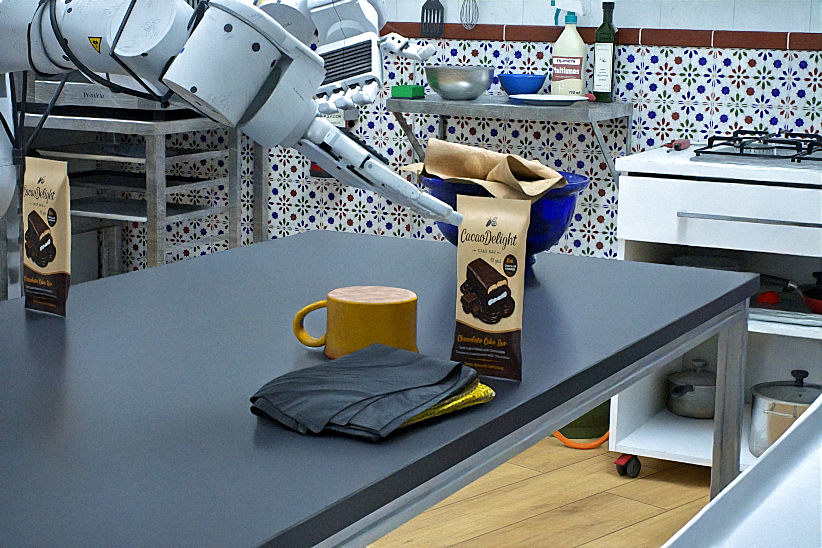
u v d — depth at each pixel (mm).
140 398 1389
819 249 3411
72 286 1916
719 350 2112
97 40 1390
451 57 4404
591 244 4298
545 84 4289
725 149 3795
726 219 3457
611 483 3691
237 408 1362
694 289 1986
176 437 1269
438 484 1303
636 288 1984
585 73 4231
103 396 1394
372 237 2366
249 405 1373
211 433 1282
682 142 3828
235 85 1321
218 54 1314
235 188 4619
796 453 1201
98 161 5022
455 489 1318
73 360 1529
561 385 1488
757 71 4020
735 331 2097
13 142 1899
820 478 1151
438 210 1313
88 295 1861
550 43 4264
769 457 1147
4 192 1905
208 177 4839
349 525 1135
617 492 3624
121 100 4201
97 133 5007
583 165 4274
